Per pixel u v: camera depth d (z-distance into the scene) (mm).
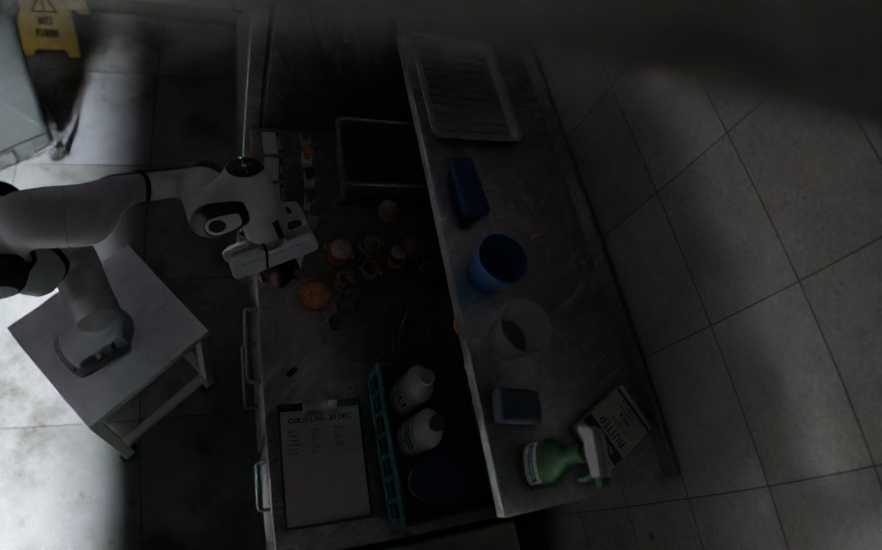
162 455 1945
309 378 1431
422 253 1680
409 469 1396
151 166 2458
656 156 1102
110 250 2218
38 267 1001
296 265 1241
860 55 123
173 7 78
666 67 112
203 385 2054
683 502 1039
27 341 1371
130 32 2760
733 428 933
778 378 850
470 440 1490
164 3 77
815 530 775
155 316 1529
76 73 2535
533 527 1571
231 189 987
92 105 2489
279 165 1697
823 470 770
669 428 1079
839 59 123
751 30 110
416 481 1289
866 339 714
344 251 1549
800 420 811
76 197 854
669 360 1079
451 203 1211
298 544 1240
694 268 1017
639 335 1159
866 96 140
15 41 1702
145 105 2592
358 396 1454
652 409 1106
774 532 845
